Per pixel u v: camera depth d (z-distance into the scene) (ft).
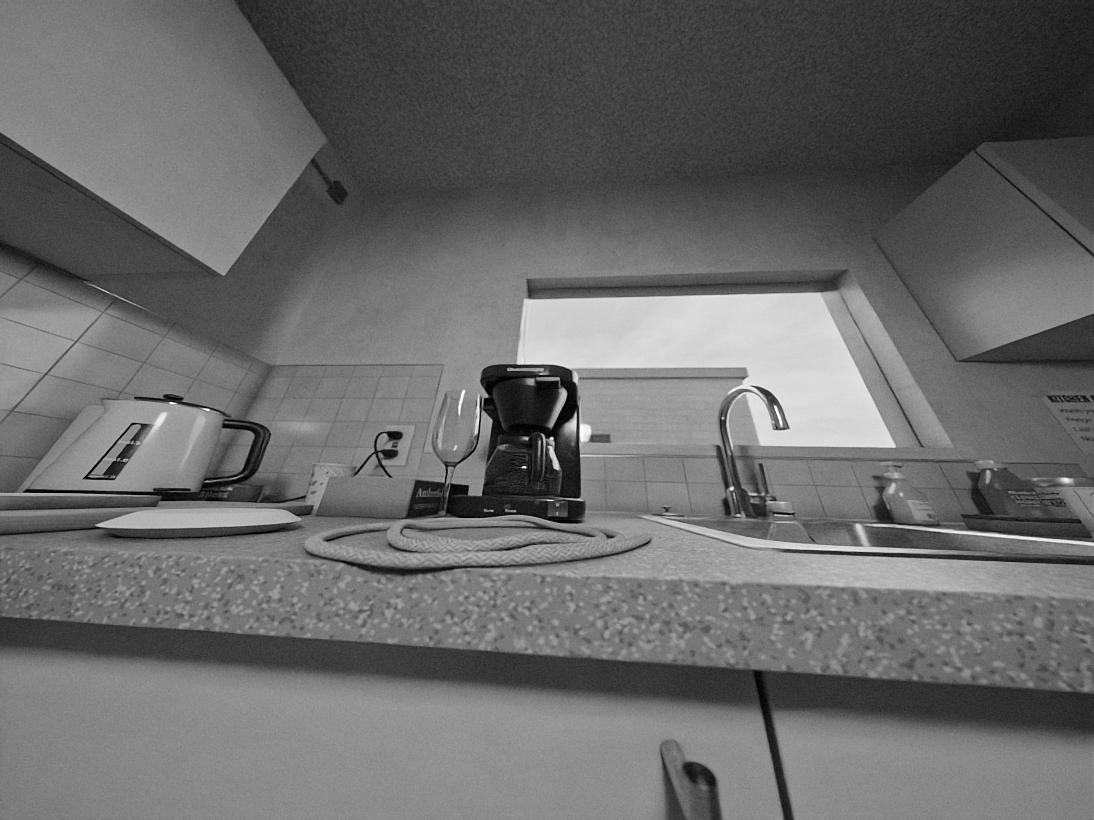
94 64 1.363
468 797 0.437
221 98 1.856
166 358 2.361
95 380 2.009
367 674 0.509
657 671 0.485
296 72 3.312
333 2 2.830
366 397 2.939
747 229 3.687
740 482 2.123
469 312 3.386
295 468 2.655
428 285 3.632
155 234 1.584
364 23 2.952
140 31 1.506
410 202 4.466
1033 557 0.658
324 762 0.464
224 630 0.442
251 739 0.482
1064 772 0.409
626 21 2.894
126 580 0.483
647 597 0.424
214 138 1.823
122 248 1.681
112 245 1.661
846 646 0.386
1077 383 2.537
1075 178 2.265
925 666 0.372
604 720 0.463
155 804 0.456
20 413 1.736
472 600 0.437
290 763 0.466
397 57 3.176
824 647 0.387
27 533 0.654
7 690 0.534
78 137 1.321
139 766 0.477
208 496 1.973
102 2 1.384
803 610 0.406
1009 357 2.604
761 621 0.403
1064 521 1.347
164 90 1.597
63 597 0.478
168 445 1.485
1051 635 0.377
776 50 3.052
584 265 3.600
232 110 1.917
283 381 3.098
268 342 3.183
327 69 3.282
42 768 0.484
